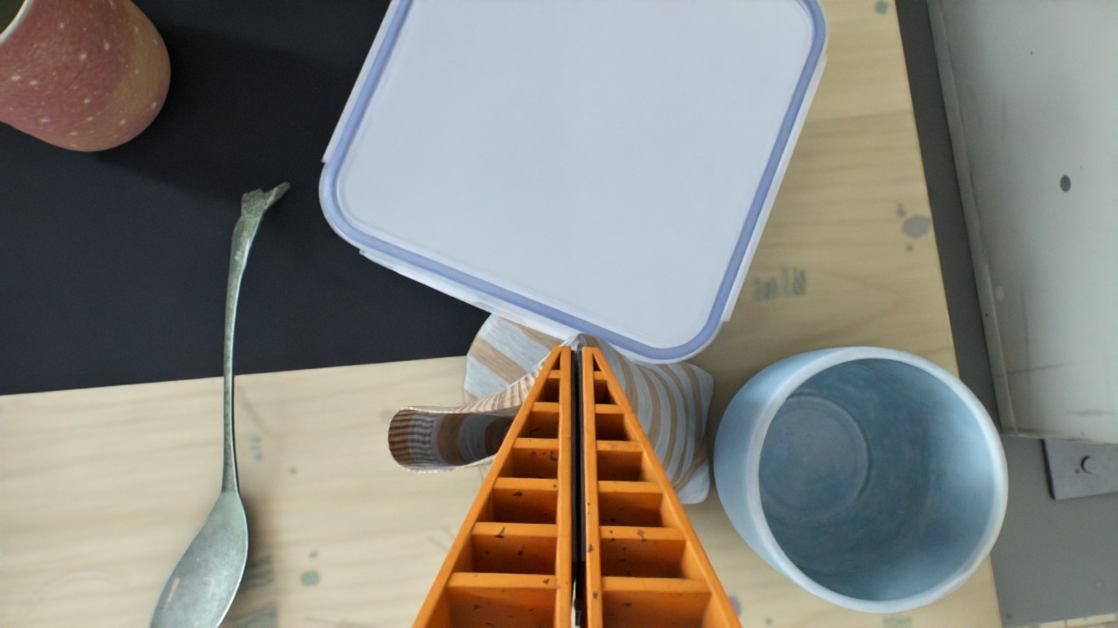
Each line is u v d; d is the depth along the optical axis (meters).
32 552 0.333
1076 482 0.399
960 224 0.413
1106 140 0.304
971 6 0.382
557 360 0.201
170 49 0.353
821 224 0.351
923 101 0.419
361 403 0.341
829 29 0.359
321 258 0.346
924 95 0.419
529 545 0.159
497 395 0.222
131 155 0.348
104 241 0.345
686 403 0.305
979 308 0.409
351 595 0.333
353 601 0.333
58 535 0.334
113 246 0.345
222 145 0.349
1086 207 0.320
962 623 0.336
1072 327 0.338
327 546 0.335
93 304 0.342
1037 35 0.336
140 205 0.346
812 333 0.346
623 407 0.187
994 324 0.397
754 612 0.335
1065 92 0.324
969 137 0.398
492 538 0.157
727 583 0.336
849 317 0.347
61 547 0.333
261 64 0.353
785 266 0.349
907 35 0.422
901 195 0.353
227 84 0.352
